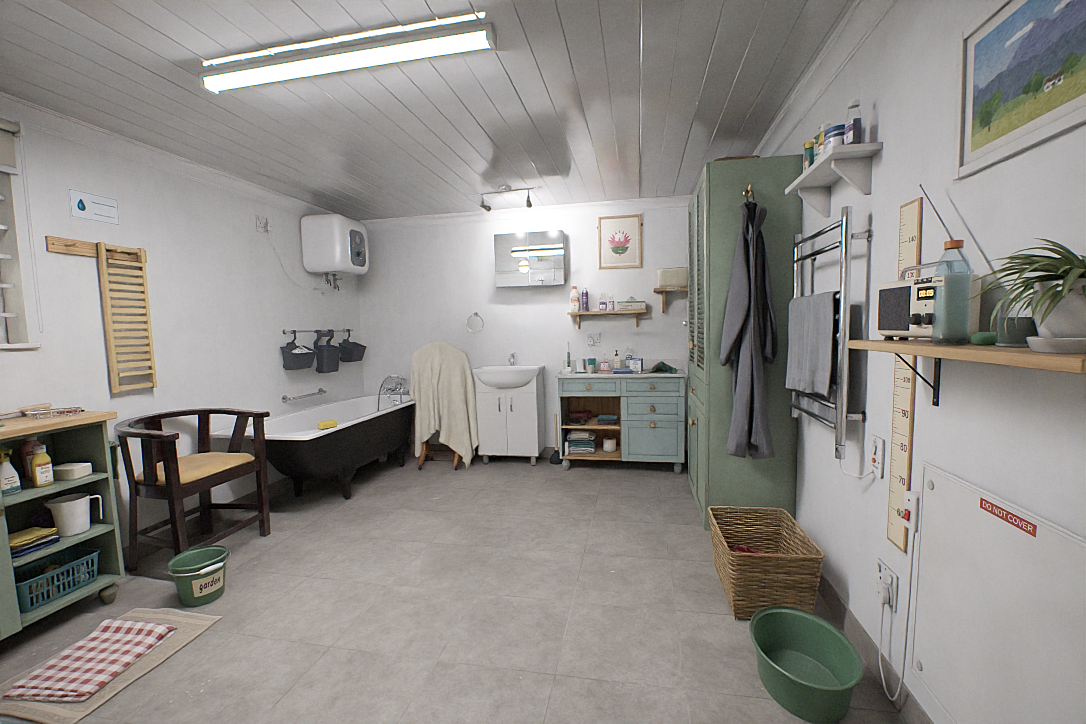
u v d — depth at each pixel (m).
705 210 2.267
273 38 1.589
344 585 2.148
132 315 2.415
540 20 1.541
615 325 3.980
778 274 2.221
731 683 1.499
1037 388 0.890
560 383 3.688
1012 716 0.902
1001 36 0.953
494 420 3.939
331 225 3.561
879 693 1.433
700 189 2.475
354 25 1.537
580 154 2.772
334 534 2.698
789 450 2.284
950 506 1.096
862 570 1.613
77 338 2.168
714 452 2.354
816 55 1.777
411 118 2.238
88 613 1.952
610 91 2.030
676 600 1.967
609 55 1.756
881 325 1.222
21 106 1.927
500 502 3.140
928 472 1.181
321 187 3.255
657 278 3.877
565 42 1.668
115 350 2.287
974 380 1.063
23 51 1.590
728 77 1.931
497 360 4.211
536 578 2.173
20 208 1.958
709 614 1.864
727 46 1.711
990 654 0.964
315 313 3.822
